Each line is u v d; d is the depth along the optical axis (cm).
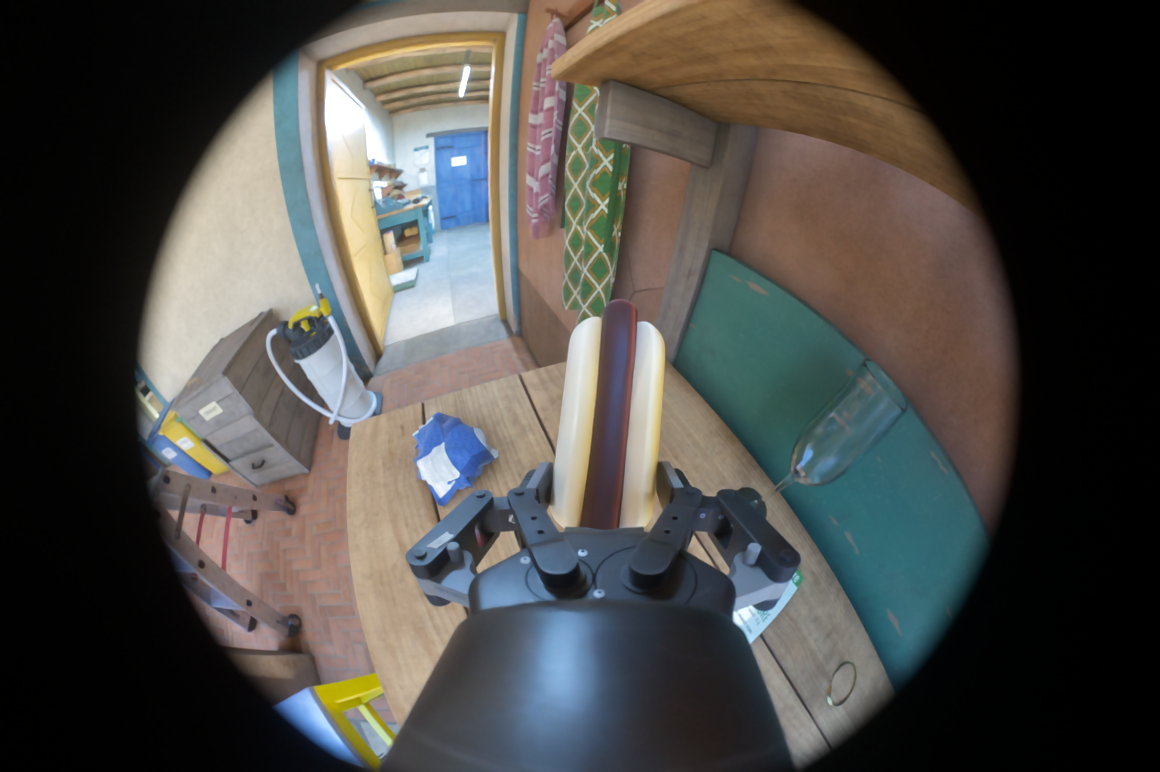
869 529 13.9
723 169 20.7
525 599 5.6
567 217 55.5
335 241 90.3
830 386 19.2
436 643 13.2
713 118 16.1
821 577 16.8
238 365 45.1
